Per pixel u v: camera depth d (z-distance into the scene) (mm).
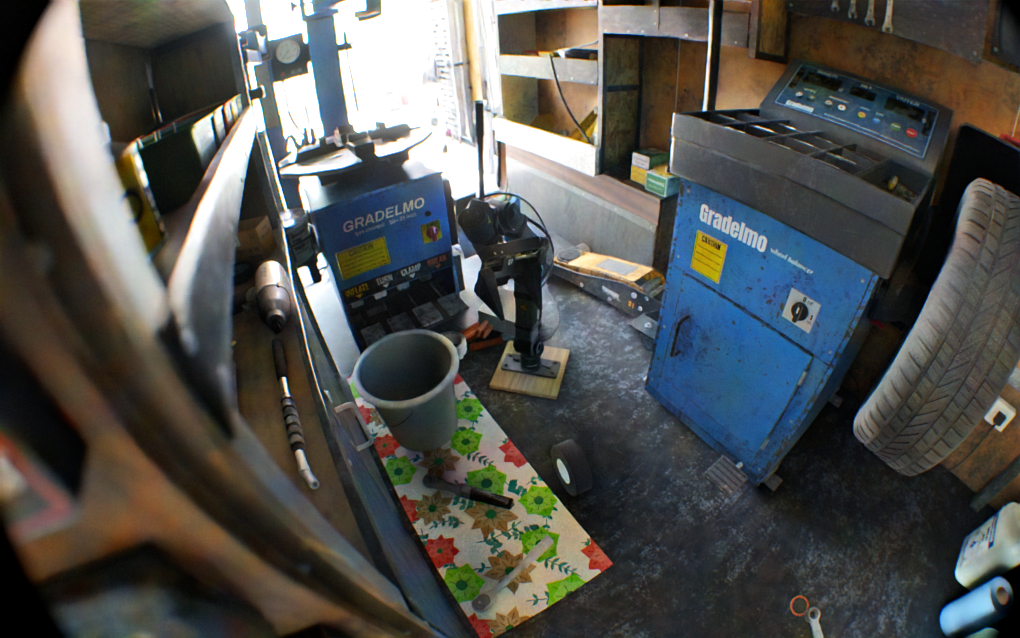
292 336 659
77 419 60
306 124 8451
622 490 1035
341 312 1703
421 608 384
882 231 496
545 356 1434
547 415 1254
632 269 1589
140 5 286
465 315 1657
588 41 1677
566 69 1555
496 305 825
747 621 697
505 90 2043
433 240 1367
